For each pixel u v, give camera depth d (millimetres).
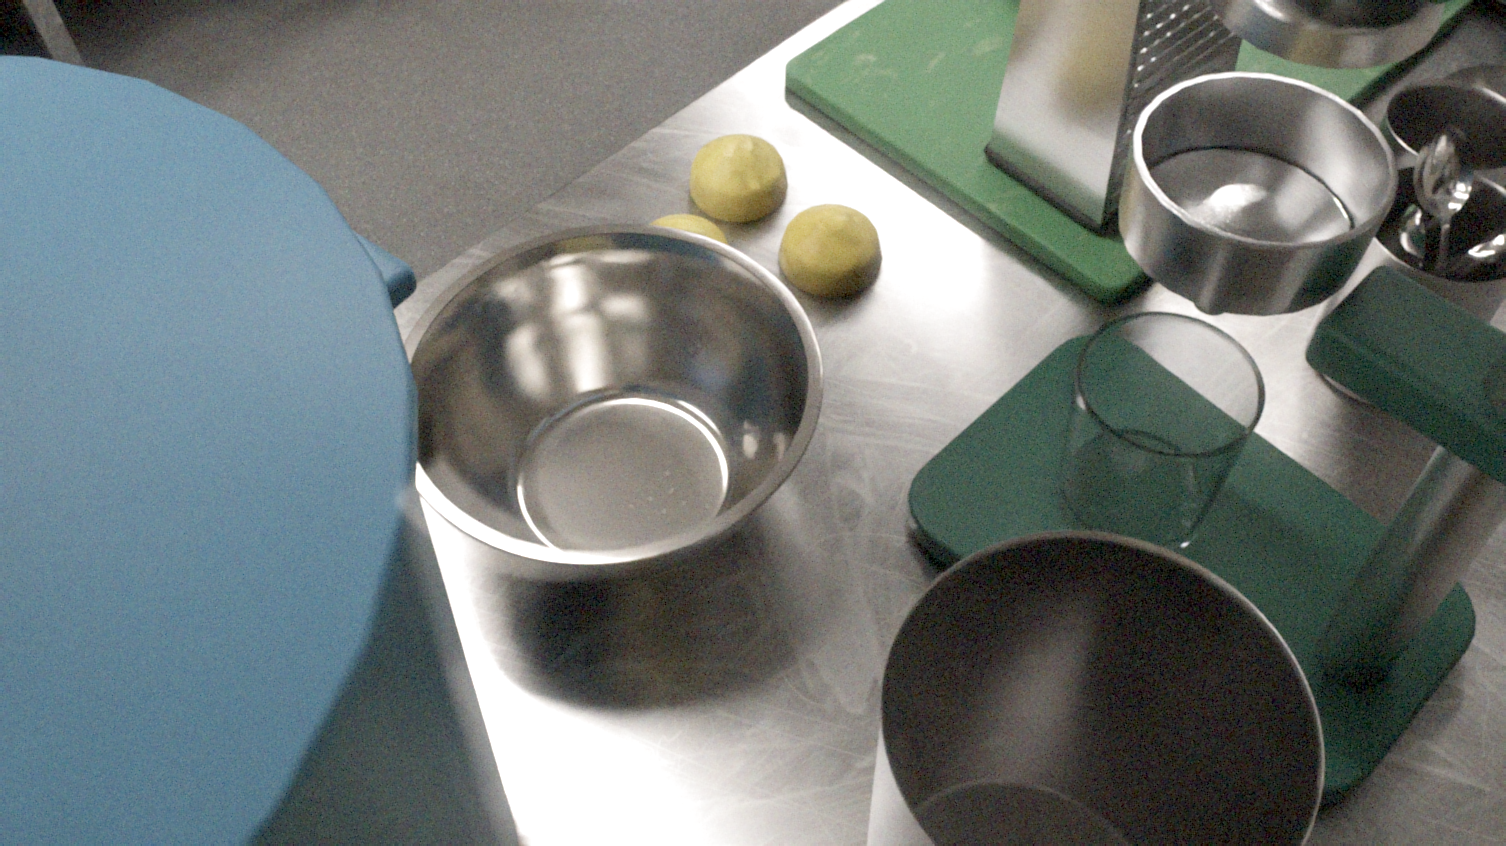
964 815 603
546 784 616
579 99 2253
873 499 703
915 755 554
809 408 631
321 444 322
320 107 2253
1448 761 614
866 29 905
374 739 335
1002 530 665
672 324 728
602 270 715
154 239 352
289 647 292
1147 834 574
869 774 616
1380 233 731
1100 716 544
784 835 600
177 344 330
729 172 807
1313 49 416
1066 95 748
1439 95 758
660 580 677
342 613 299
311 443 321
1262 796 458
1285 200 516
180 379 323
